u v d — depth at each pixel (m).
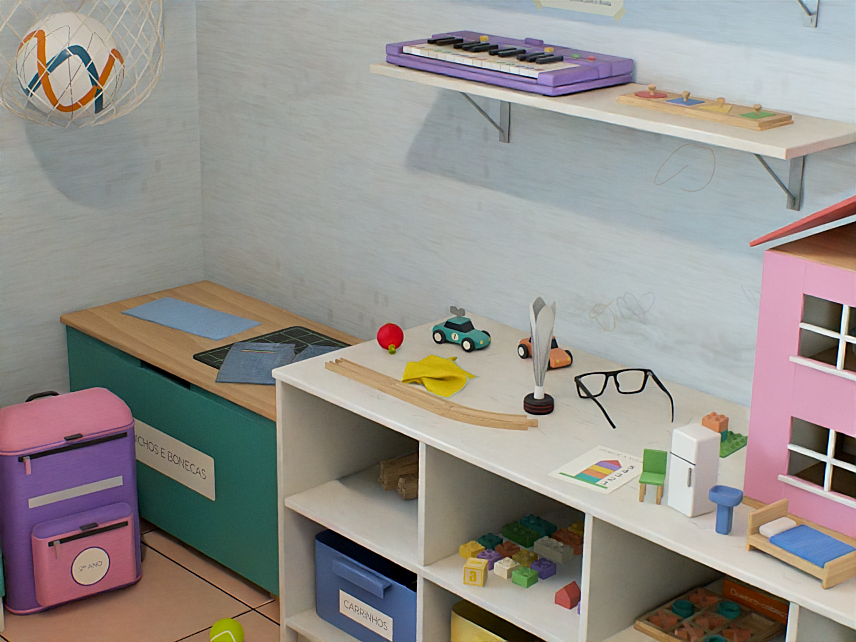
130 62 3.624
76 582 3.170
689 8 2.684
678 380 2.880
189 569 3.385
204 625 3.162
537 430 2.641
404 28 3.206
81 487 3.172
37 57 3.157
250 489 3.200
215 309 3.648
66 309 3.670
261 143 3.636
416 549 2.781
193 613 3.207
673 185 2.791
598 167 2.909
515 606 2.595
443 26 3.123
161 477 3.444
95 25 3.206
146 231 3.772
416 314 3.370
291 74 3.502
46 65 3.151
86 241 3.662
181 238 3.849
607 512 2.351
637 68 2.793
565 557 2.742
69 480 3.153
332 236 3.521
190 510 3.386
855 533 2.248
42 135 3.513
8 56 3.408
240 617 3.194
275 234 3.673
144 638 3.111
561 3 2.887
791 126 2.471
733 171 2.691
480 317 3.187
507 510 2.839
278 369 2.893
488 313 3.207
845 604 2.098
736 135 2.403
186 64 3.733
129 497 3.247
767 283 2.266
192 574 3.363
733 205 2.706
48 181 3.553
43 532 3.101
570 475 2.470
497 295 3.177
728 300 2.758
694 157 2.744
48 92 3.174
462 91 2.788
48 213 3.574
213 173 3.800
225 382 3.211
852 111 2.499
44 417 3.113
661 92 2.653
